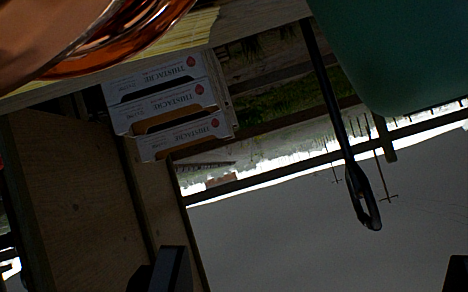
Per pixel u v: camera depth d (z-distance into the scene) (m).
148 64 0.666
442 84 0.376
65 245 1.975
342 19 0.413
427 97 0.390
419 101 0.397
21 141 1.877
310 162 4.429
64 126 2.328
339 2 0.407
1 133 1.675
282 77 4.464
